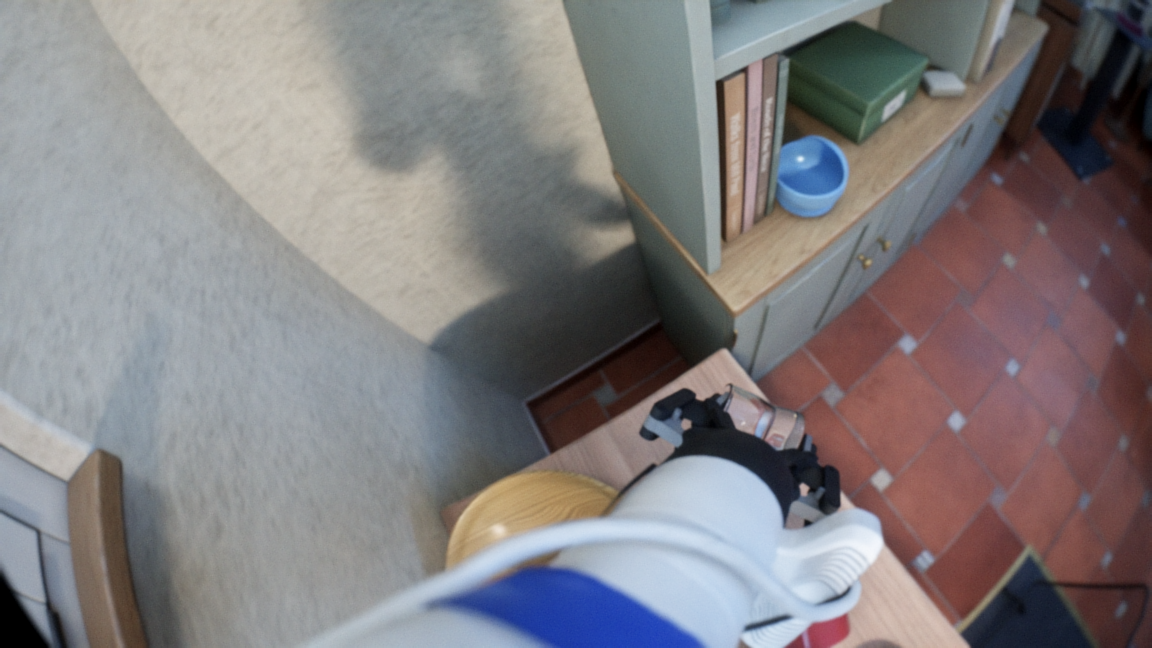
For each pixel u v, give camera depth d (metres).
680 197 0.507
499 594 0.064
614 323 1.151
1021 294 1.089
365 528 0.300
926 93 0.719
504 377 1.039
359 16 0.370
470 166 0.590
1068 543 0.504
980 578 0.594
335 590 0.201
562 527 0.092
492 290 0.793
